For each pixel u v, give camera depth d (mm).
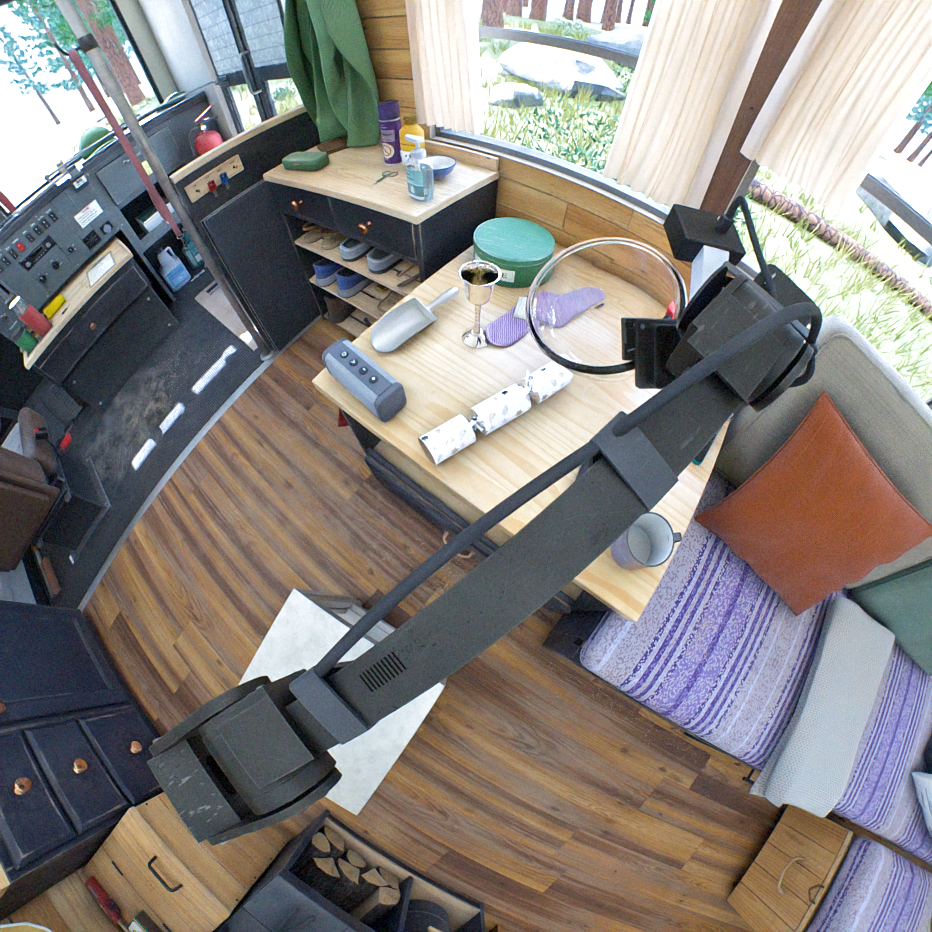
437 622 160
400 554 1178
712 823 762
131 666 960
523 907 679
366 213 777
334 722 151
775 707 568
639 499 157
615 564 584
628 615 552
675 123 421
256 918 396
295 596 681
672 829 775
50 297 1015
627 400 698
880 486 400
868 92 172
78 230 908
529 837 808
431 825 830
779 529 566
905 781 400
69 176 723
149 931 287
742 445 675
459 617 159
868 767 450
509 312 764
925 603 442
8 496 606
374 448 1087
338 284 1197
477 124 665
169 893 361
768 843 636
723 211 517
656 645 656
